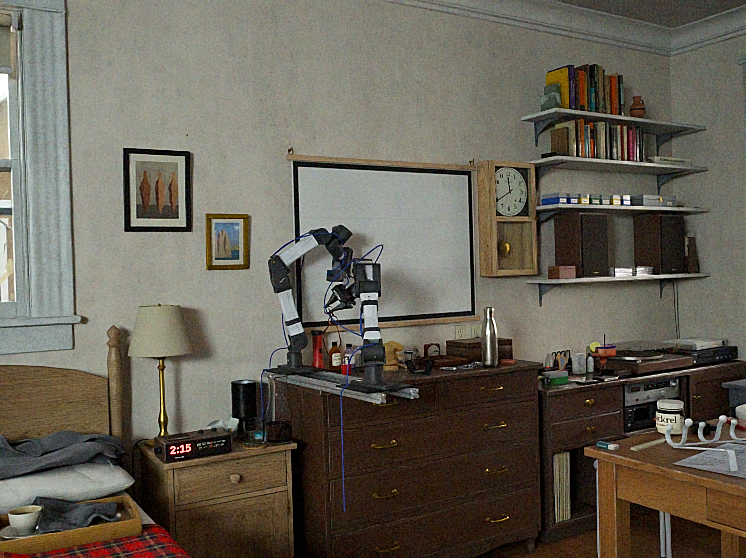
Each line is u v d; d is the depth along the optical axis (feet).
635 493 6.223
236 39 10.090
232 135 10.054
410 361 10.263
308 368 9.740
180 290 9.671
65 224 8.879
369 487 9.311
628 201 12.994
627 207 12.932
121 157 9.288
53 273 8.820
